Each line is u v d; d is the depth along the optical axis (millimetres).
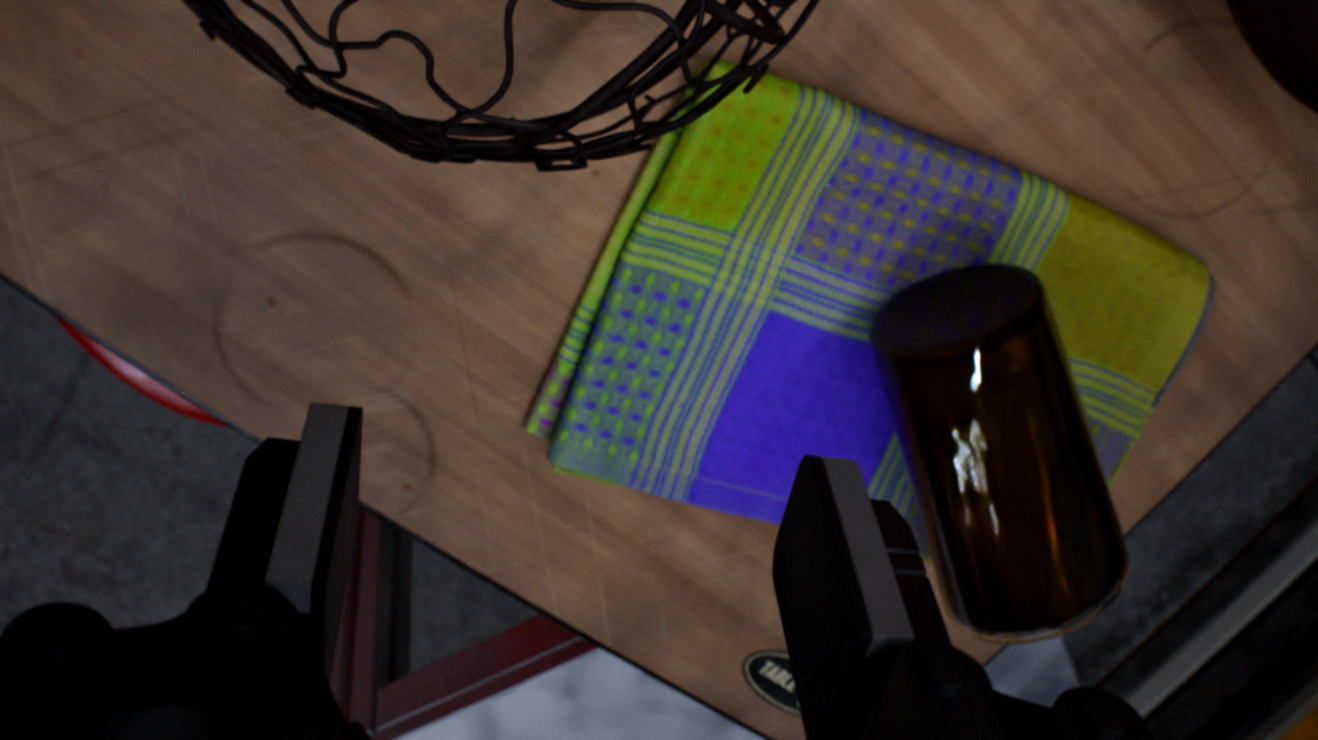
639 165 440
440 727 660
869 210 447
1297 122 466
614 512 510
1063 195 455
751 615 547
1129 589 1614
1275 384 528
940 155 437
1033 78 443
